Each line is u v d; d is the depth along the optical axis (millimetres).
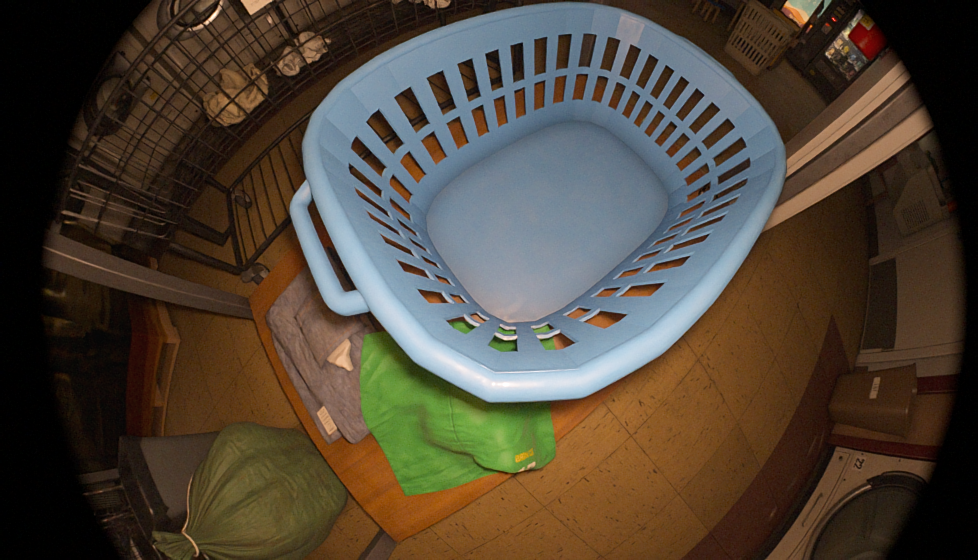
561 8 262
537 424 388
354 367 384
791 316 645
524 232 457
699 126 812
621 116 460
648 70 889
